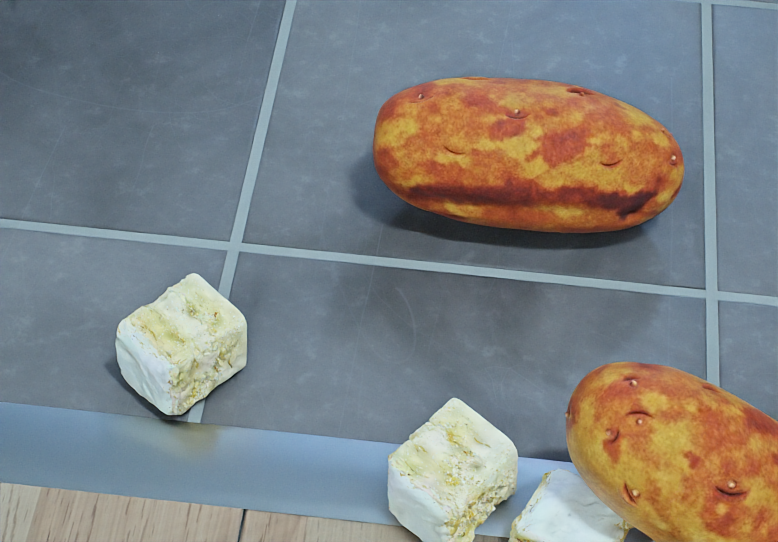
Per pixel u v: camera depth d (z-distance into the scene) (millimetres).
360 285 679
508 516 606
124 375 636
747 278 688
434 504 573
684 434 527
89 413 633
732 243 700
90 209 702
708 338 667
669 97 757
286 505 608
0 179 711
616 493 535
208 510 607
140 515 605
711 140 741
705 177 726
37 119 736
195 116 740
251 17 784
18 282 675
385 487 613
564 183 660
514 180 660
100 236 693
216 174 717
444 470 580
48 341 656
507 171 658
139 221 698
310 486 612
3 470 614
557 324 669
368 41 776
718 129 744
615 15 793
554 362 656
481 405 641
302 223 700
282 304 671
